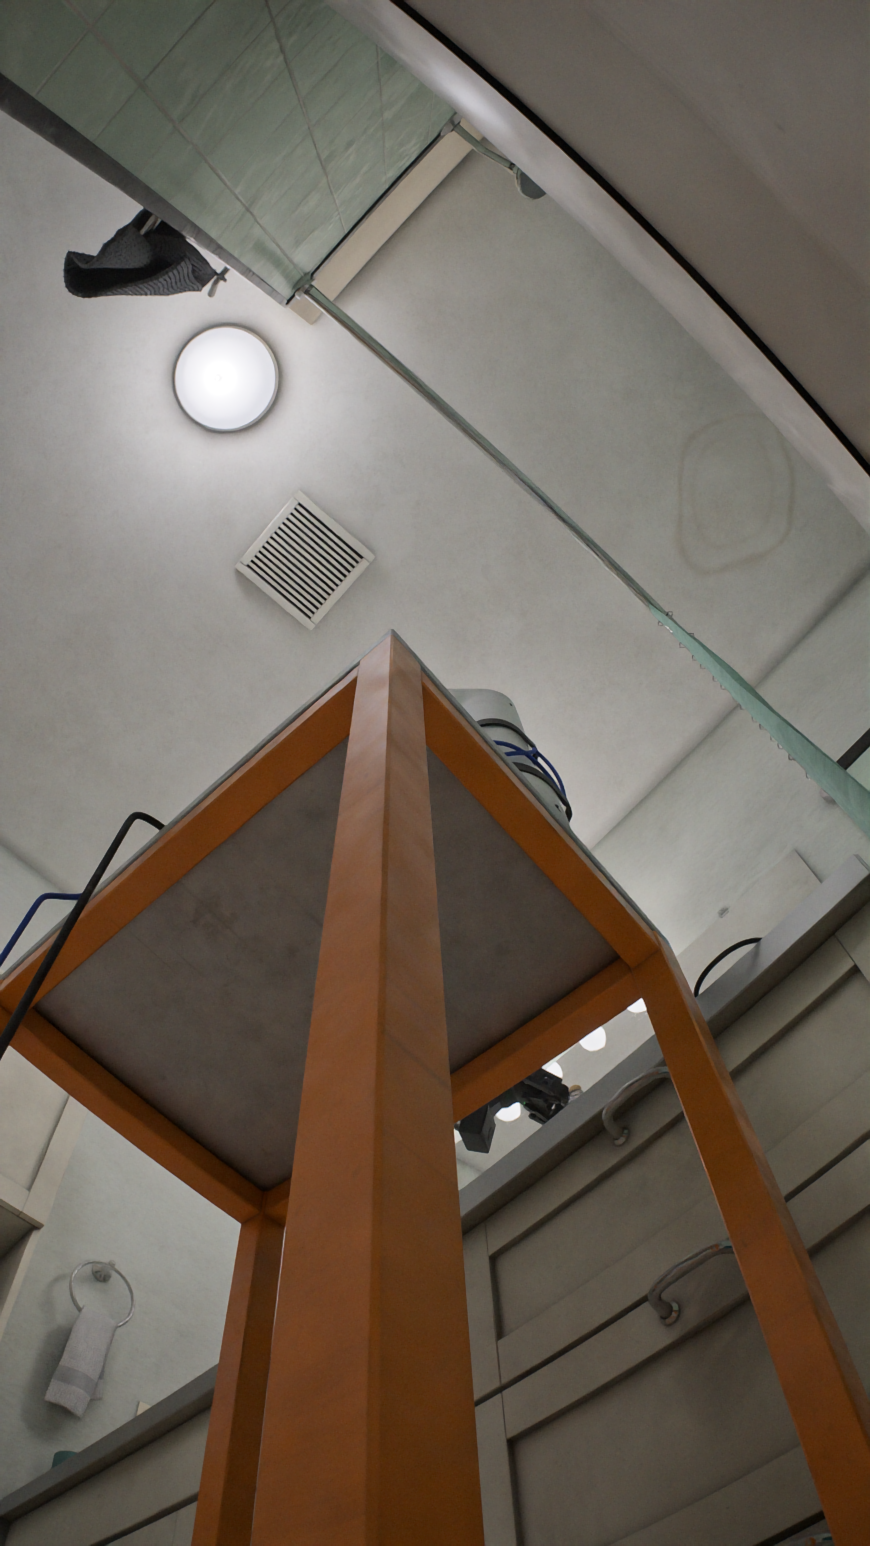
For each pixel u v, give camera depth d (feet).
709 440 7.584
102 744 8.423
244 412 7.185
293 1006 2.445
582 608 8.097
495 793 2.133
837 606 8.075
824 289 0.542
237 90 2.167
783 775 7.158
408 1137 0.710
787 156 0.447
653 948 2.300
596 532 7.858
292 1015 2.456
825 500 7.782
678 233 0.601
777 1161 2.305
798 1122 2.369
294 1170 0.717
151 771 8.533
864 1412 1.133
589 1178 2.846
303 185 3.508
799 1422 1.158
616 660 8.276
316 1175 0.690
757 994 2.795
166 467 7.547
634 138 0.539
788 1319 1.312
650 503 7.775
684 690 8.395
